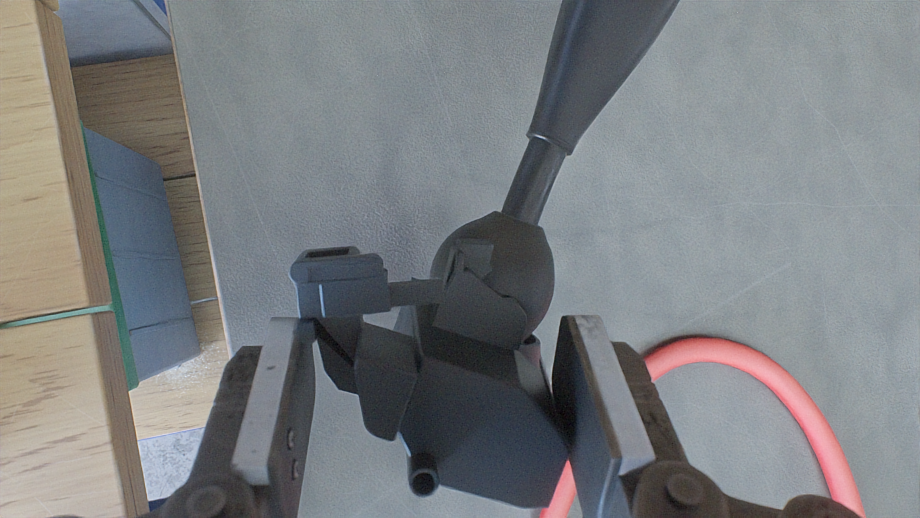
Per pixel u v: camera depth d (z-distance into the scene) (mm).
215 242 207
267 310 209
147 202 518
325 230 211
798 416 219
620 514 101
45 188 222
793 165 227
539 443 118
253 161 209
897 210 230
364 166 213
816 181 228
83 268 224
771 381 217
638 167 222
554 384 138
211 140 208
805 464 225
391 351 115
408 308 152
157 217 534
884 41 231
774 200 226
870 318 228
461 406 116
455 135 216
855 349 227
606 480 102
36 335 221
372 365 107
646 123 222
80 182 233
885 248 229
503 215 145
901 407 229
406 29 215
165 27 544
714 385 222
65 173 223
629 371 121
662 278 221
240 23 210
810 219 227
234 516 88
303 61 211
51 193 222
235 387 115
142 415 567
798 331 226
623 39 139
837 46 229
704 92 224
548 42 219
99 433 222
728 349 215
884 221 230
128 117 572
